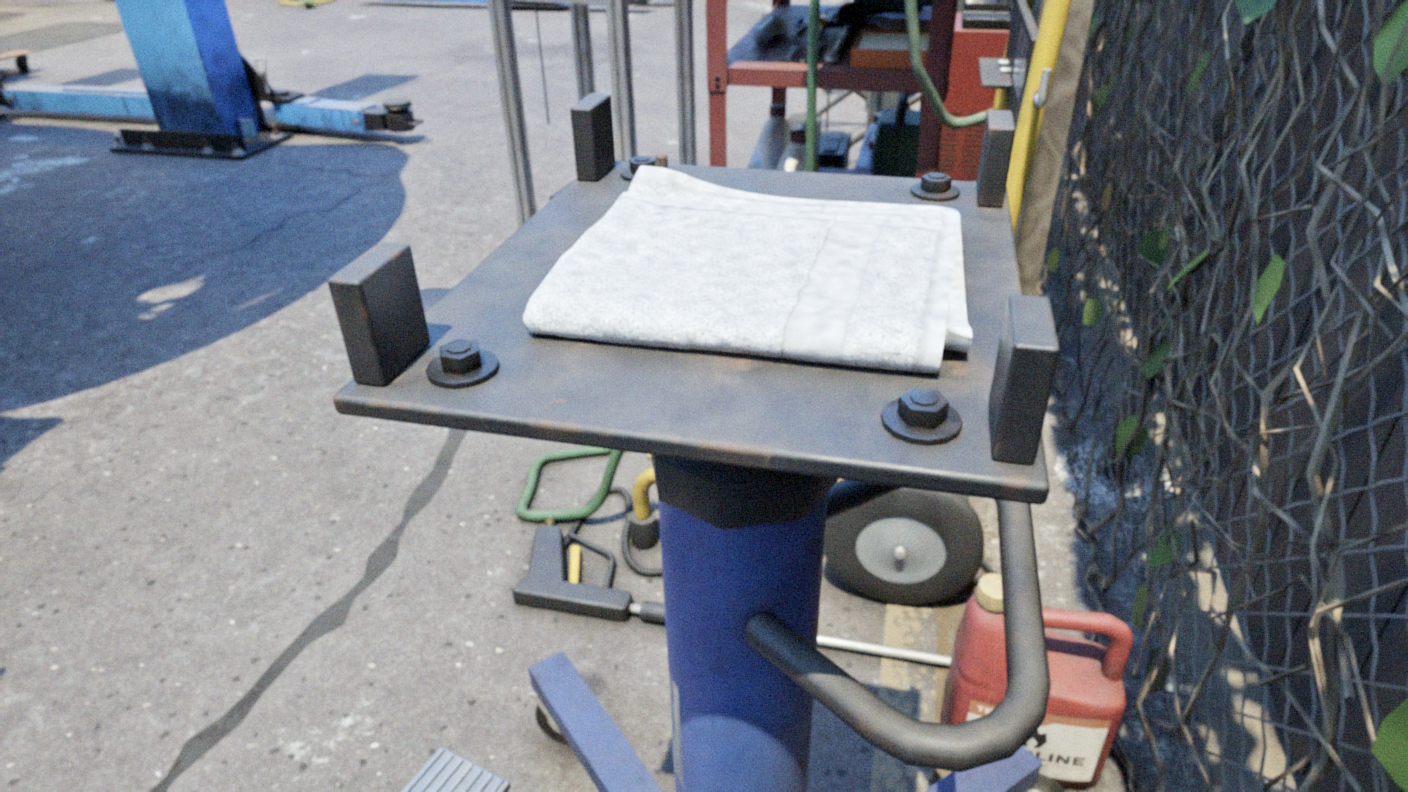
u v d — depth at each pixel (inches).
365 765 47.17
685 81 95.20
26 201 124.37
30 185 130.32
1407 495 26.84
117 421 76.01
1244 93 38.68
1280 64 36.02
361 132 151.58
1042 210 67.14
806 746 24.99
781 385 14.15
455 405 13.80
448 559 60.66
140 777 46.78
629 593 55.84
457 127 153.28
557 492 66.72
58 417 76.70
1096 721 42.24
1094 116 75.57
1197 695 37.99
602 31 228.64
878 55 71.79
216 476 69.12
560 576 57.20
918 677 51.44
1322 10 32.37
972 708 43.60
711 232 18.17
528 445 71.99
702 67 190.54
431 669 52.59
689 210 19.27
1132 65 61.84
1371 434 29.30
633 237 17.97
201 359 85.01
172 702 50.86
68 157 141.96
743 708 22.42
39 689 51.80
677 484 19.24
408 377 14.55
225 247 108.82
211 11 137.59
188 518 64.83
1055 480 66.97
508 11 83.06
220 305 95.01
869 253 17.12
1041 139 64.51
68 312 94.16
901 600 55.66
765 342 14.47
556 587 56.35
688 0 91.00
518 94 87.08
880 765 46.61
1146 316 60.10
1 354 86.51
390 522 64.08
